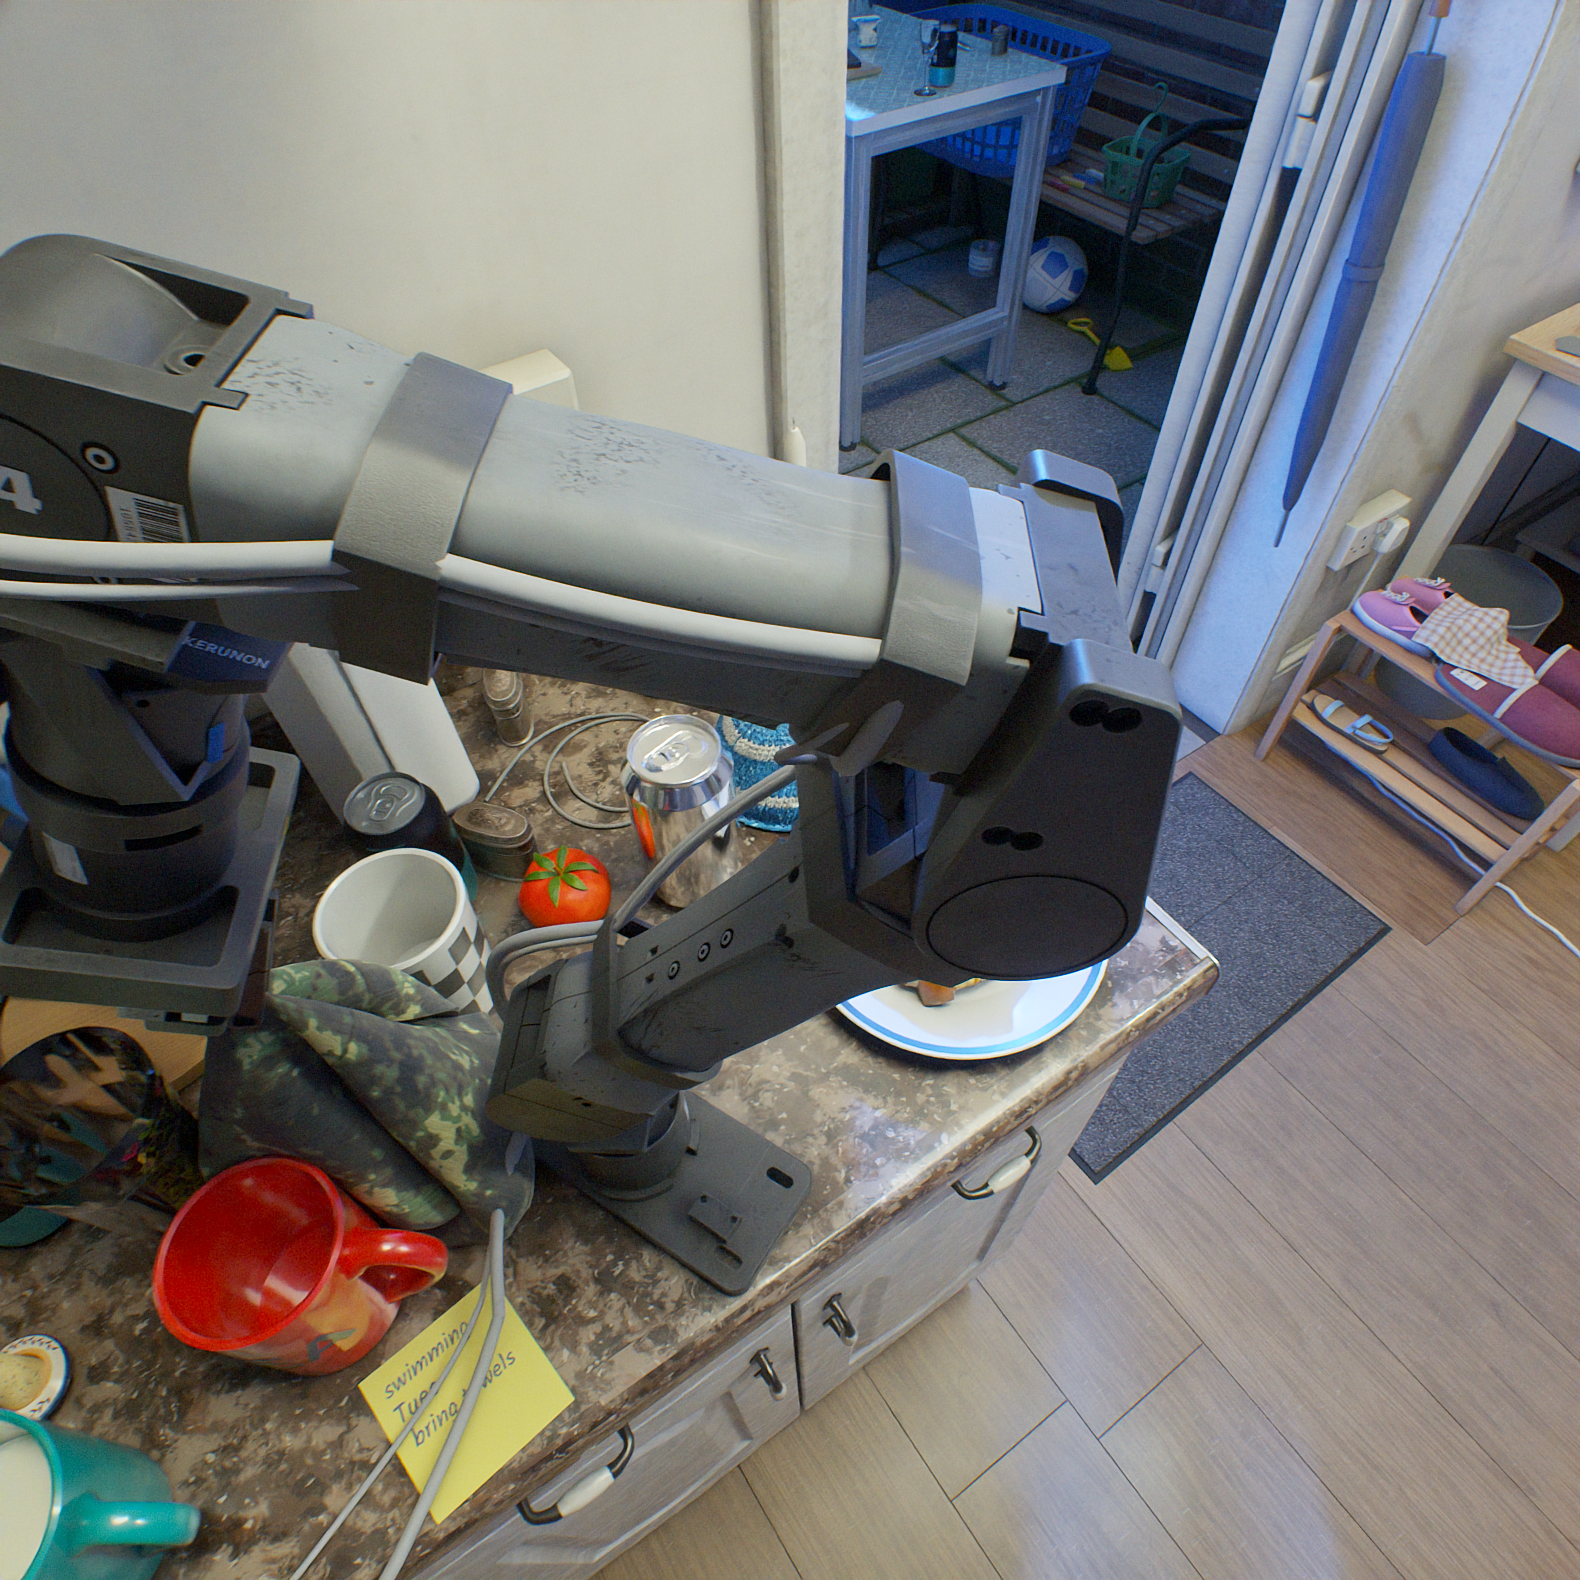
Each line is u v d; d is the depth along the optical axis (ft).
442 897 1.935
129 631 0.725
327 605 0.674
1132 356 9.445
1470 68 3.630
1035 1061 1.881
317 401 0.630
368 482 0.609
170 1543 1.258
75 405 0.586
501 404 0.684
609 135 1.897
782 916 1.064
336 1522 1.435
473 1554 1.948
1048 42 8.782
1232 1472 3.897
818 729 0.743
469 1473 1.482
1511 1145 4.682
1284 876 5.642
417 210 1.794
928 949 0.918
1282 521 5.107
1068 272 9.481
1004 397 9.007
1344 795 6.037
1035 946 0.907
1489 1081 4.883
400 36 1.605
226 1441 1.512
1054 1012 1.884
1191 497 5.611
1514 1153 4.658
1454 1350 4.144
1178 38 8.463
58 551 0.584
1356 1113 4.800
